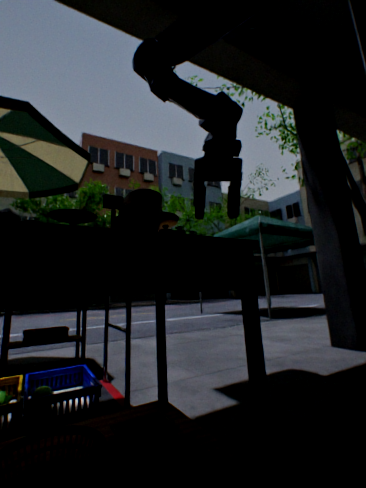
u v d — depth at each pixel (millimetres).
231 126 518
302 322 4767
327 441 1093
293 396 1556
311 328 4045
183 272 581
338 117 3666
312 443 1083
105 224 14411
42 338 2387
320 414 1325
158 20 2253
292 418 1296
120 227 608
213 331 4138
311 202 3087
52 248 461
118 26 2289
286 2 2454
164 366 1066
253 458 1003
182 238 575
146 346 3187
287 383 1770
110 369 2270
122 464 664
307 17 2600
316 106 3126
